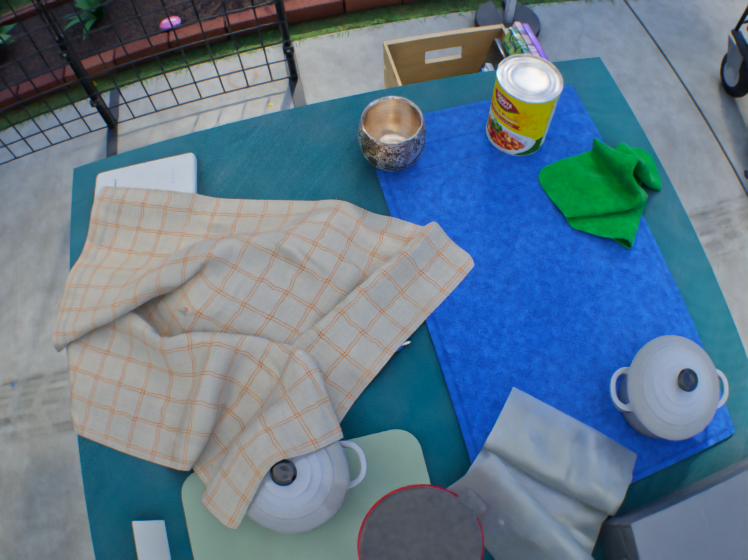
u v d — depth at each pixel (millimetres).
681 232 631
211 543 501
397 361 578
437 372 572
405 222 637
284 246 577
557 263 614
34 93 1703
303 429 490
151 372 573
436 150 678
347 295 583
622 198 625
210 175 677
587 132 687
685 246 623
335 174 671
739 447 523
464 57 1513
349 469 531
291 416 498
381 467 531
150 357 569
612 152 630
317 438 486
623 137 688
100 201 641
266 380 556
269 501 462
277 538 504
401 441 541
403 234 630
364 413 557
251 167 679
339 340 571
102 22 1839
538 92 587
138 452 540
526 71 601
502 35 1443
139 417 555
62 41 1275
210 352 542
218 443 544
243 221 646
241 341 553
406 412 557
